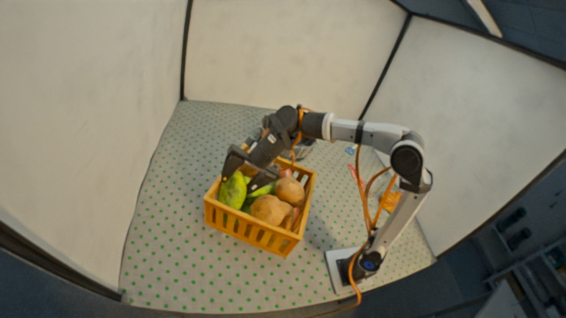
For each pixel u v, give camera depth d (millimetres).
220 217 490
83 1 143
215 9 692
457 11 1208
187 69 870
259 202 488
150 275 379
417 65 785
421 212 763
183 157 691
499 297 535
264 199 488
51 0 97
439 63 655
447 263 1609
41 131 139
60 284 650
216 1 665
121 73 329
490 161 458
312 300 449
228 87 995
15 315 395
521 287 1036
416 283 1378
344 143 1070
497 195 422
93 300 700
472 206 516
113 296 268
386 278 536
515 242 1326
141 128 515
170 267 414
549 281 848
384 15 775
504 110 397
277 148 445
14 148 100
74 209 215
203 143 773
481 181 490
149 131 592
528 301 985
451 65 594
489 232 1736
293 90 1065
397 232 360
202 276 426
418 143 282
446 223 620
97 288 225
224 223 545
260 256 513
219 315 949
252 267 483
